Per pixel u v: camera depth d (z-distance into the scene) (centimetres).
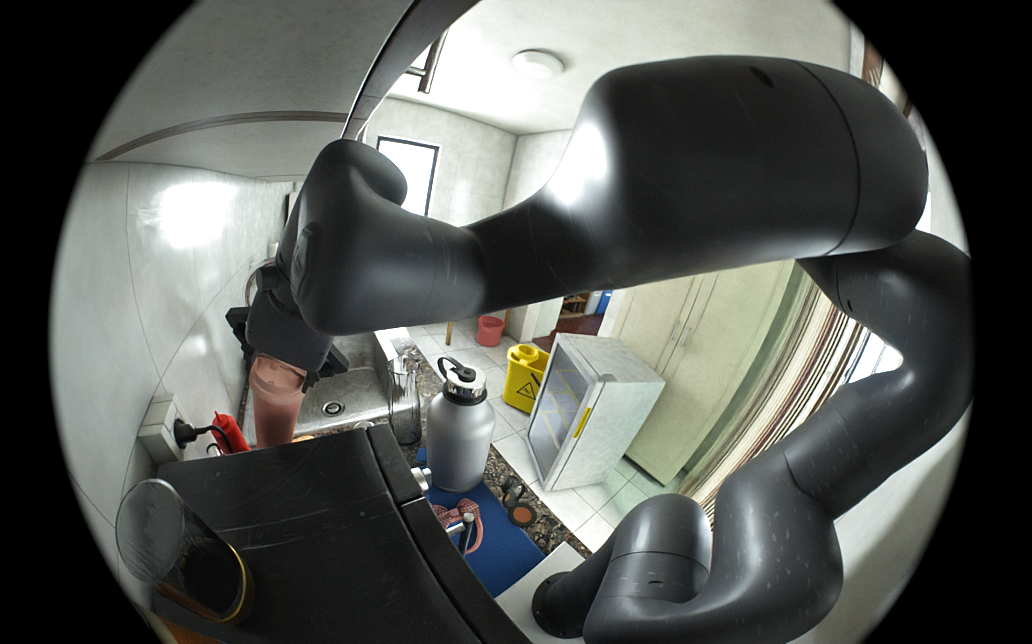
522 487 49.4
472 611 13.8
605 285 11.8
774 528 7.9
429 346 272.9
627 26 56.8
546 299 17.7
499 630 12.7
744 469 14.1
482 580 33.6
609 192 7.2
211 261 35.7
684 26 42.8
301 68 6.6
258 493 15.8
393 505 20.7
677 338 141.1
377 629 10.4
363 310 10.8
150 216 11.1
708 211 5.4
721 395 121.9
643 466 165.1
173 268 20.1
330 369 28.3
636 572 14.2
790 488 9.2
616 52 79.1
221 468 15.4
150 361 14.0
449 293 15.6
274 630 6.3
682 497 20.0
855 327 38.9
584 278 13.5
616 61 87.1
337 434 25.8
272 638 5.6
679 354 141.0
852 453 6.4
